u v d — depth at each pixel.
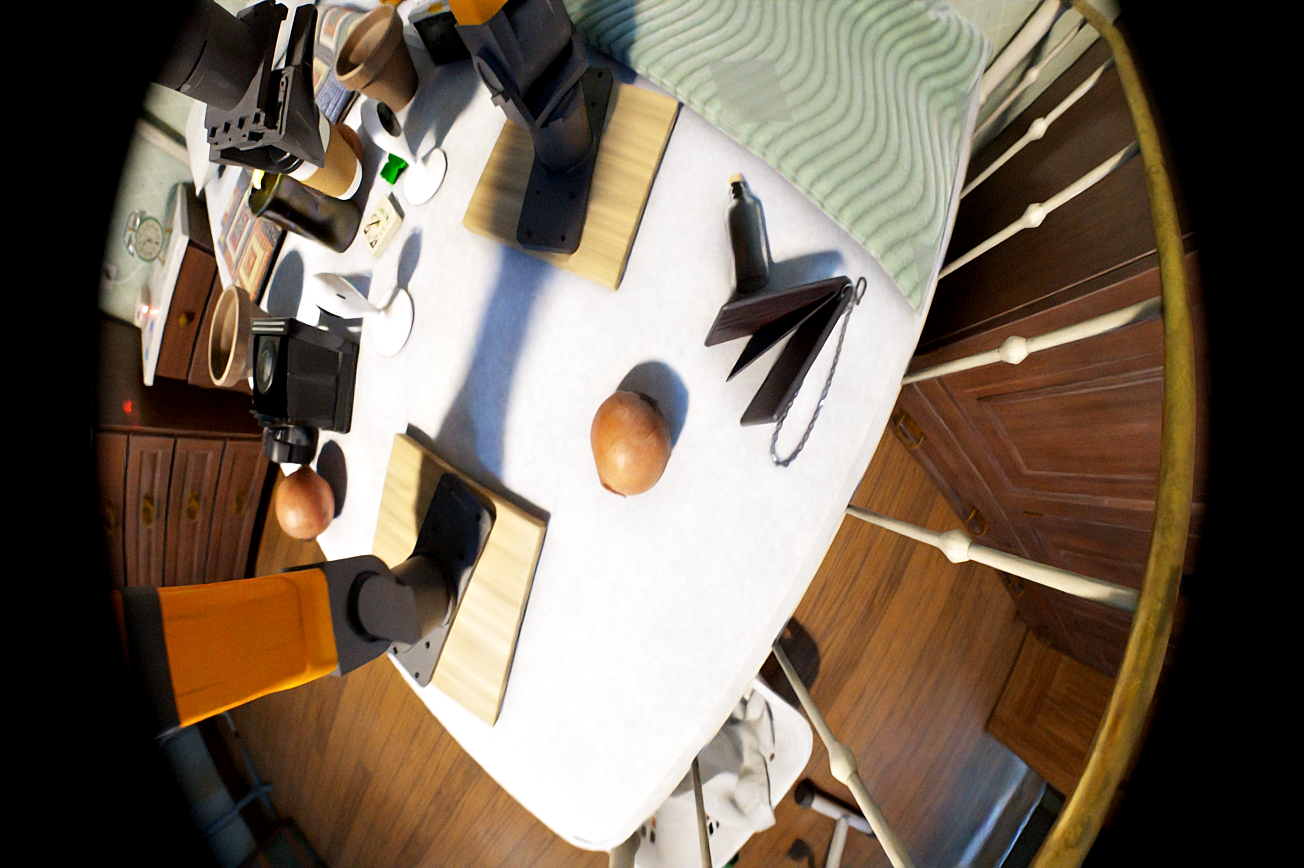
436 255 0.330
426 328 0.326
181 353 0.422
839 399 0.315
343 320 0.326
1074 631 0.496
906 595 0.898
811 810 0.845
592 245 0.310
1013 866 0.654
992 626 0.877
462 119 0.342
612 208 0.312
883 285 0.324
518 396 0.318
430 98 0.347
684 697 0.296
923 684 0.871
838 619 0.897
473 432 0.316
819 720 0.234
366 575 0.181
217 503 0.600
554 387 0.318
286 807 0.800
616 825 0.284
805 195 0.318
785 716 0.717
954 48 0.260
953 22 0.246
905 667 0.879
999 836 0.769
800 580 0.307
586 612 0.303
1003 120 0.449
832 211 0.311
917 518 0.915
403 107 0.344
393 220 0.321
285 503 0.238
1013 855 0.699
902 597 0.897
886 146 0.311
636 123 0.320
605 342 0.320
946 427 0.595
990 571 0.894
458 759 0.866
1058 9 0.181
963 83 0.285
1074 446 0.306
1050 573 0.113
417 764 0.861
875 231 0.301
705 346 0.320
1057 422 0.323
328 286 0.218
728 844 0.615
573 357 0.320
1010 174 0.402
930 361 0.519
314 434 0.317
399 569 0.233
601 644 0.300
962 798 0.816
